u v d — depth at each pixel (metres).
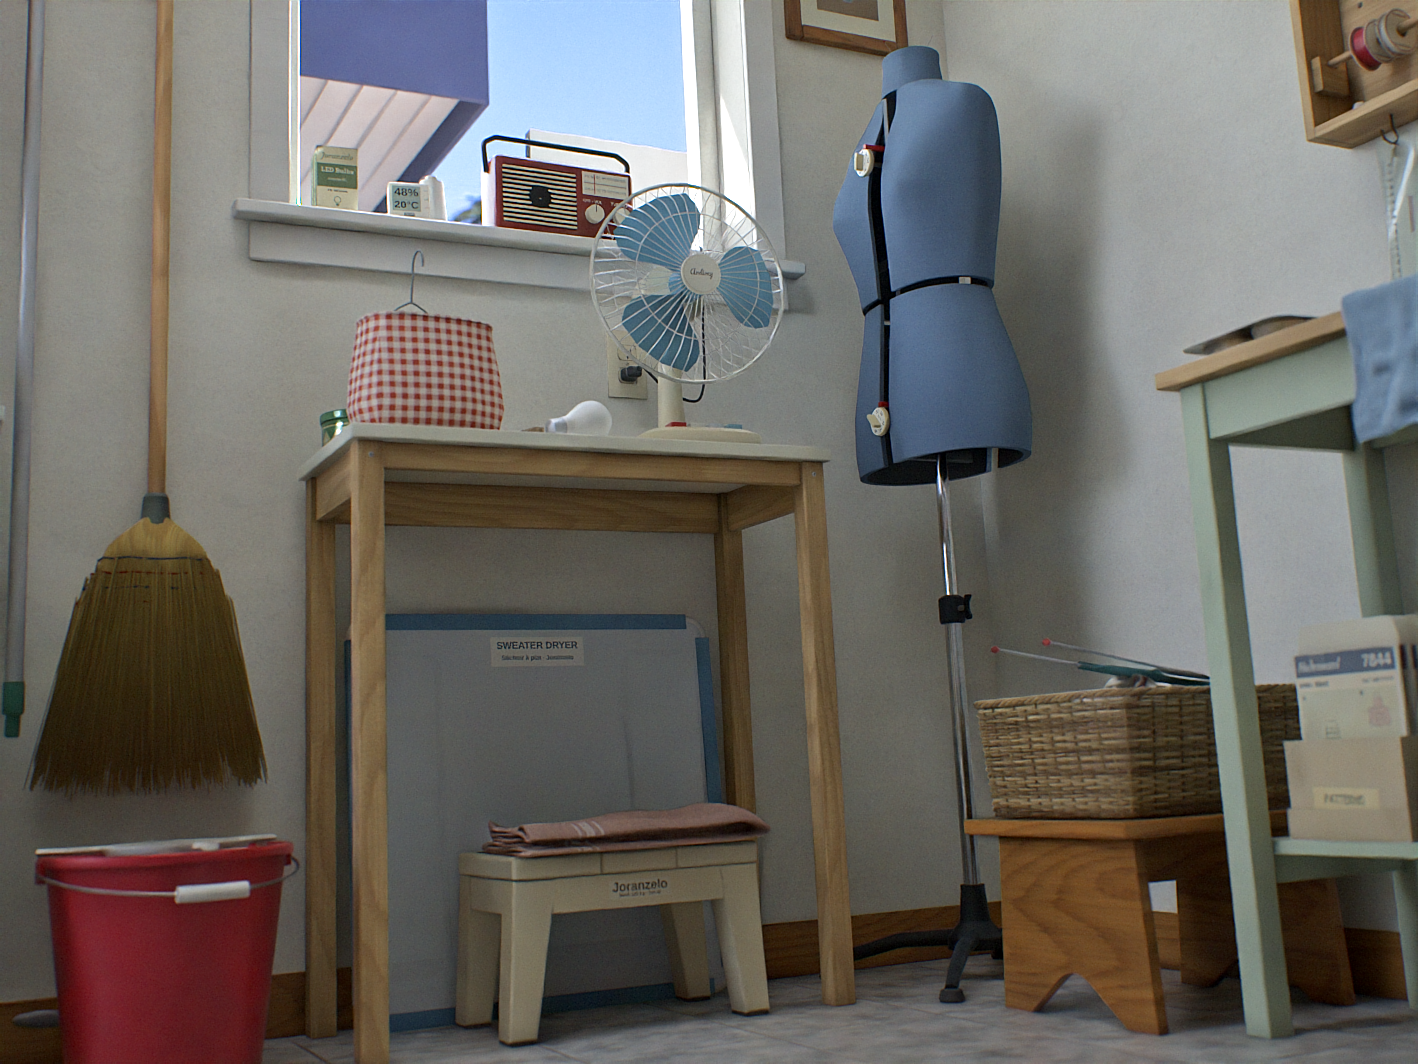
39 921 2.082
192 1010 1.817
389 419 2.101
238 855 1.855
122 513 2.224
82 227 2.272
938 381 2.457
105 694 2.097
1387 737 1.749
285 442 2.346
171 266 2.318
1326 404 1.788
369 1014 1.930
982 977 2.435
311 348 2.390
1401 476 2.084
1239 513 2.337
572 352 2.585
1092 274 2.654
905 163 2.523
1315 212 2.231
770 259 2.747
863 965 2.602
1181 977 2.273
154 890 1.811
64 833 2.115
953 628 2.518
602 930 2.359
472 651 2.385
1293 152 2.272
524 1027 2.022
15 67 2.271
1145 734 2.013
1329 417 2.071
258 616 2.281
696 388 2.677
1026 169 2.826
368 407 2.108
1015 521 2.813
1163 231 2.505
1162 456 2.487
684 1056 1.894
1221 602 1.911
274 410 2.347
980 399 2.429
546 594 2.486
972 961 2.628
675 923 2.336
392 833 2.260
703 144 2.905
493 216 2.566
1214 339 1.955
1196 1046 1.798
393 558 2.387
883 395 2.574
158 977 1.805
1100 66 2.658
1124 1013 1.926
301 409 2.366
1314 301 2.226
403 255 2.470
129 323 2.276
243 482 2.307
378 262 2.450
